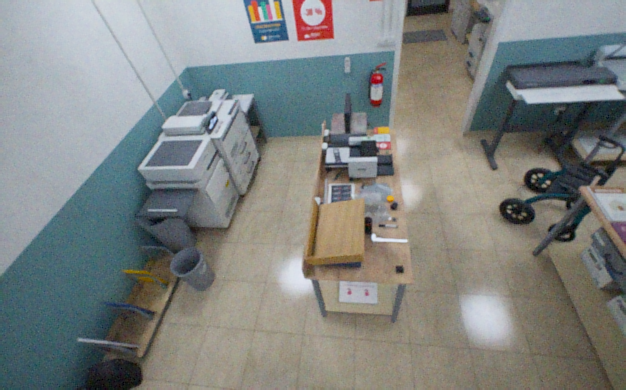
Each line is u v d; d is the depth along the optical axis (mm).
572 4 2692
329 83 3560
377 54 3232
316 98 3738
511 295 2463
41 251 1986
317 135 4195
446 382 2115
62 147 2123
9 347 1807
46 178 2016
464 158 3622
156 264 3014
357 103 3727
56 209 2083
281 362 2340
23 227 1880
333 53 3278
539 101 2681
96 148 2394
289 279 2819
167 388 2318
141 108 2878
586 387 1998
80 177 2259
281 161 4029
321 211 2009
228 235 3276
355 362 2274
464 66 5153
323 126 2744
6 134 1790
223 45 3348
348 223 1852
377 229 2045
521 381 2064
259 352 2411
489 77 3288
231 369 2352
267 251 3067
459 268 2679
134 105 2790
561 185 2479
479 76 3345
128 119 2719
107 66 2495
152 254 3033
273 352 2397
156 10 3084
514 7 2760
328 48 3242
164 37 3209
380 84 3331
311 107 3849
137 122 2828
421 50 5793
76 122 2226
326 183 2411
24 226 1886
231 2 2998
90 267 2343
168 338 2583
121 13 2638
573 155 3429
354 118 2622
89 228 2334
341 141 2551
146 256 2949
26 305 1898
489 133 3841
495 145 3378
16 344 1844
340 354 2325
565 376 2052
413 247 2883
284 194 3596
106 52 2485
